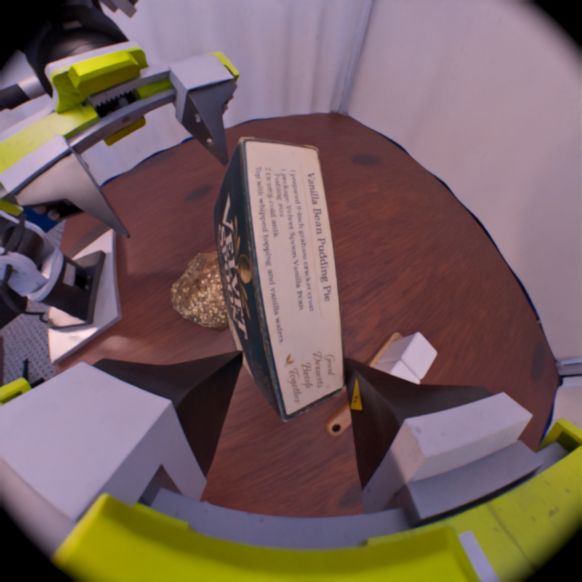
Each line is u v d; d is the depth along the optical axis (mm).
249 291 67
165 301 258
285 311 67
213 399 56
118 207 326
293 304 69
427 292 304
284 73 386
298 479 180
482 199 382
